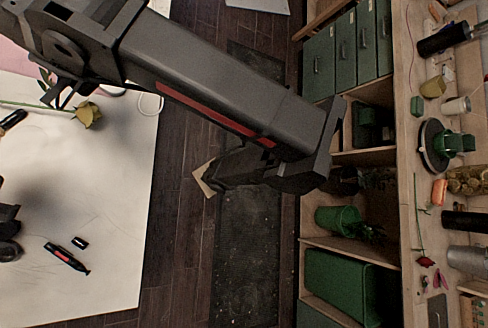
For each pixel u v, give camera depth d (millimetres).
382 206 1868
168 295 1382
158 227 1391
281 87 217
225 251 1581
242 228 1662
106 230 514
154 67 184
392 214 1796
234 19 1805
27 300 441
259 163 313
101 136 527
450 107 1332
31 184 460
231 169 421
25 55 474
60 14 174
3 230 415
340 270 1475
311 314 1582
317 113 225
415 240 1101
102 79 235
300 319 1660
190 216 1491
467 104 1334
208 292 1502
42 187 468
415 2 1347
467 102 1331
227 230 1603
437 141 1171
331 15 1844
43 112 480
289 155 237
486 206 1355
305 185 253
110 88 525
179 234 1447
